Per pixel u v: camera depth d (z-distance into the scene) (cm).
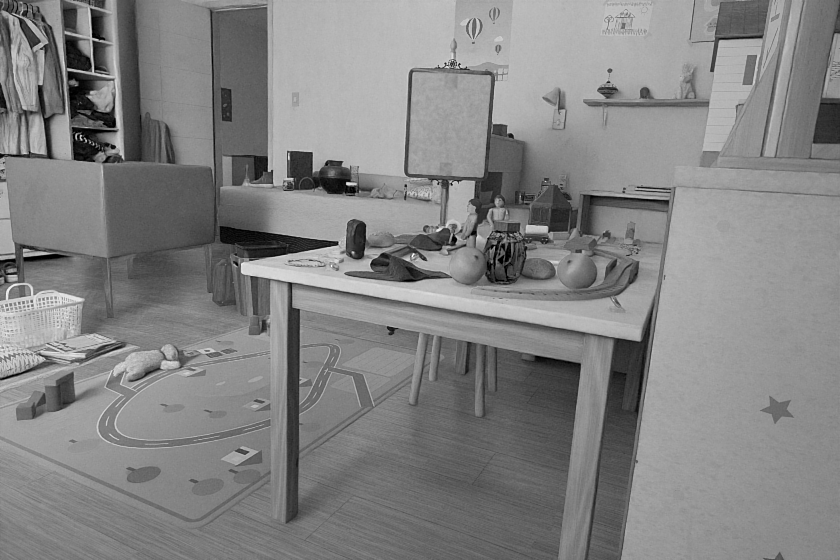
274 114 503.9
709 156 103.4
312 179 448.9
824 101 91.6
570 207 184.6
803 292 57.3
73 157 396.7
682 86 347.5
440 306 92.8
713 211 59.7
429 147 245.0
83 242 262.1
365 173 459.5
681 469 65.5
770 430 60.7
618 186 385.8
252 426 165.9
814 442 59.1
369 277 101.9
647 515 68.2
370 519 126.2
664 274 62.9
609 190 388.8
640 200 376.4
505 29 401.9
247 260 272.7
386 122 455.9
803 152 58.2
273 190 399.2
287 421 118.0
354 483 140.0
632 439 171.5
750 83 140.6
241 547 114.9
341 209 371.3
